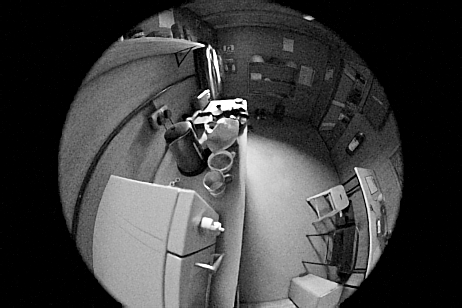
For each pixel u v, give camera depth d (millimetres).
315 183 1333
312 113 2056
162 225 136
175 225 138
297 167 1518
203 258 194
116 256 83
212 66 814
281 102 1987
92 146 145
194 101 786
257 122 2230
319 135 1960
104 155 206
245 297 617
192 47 374
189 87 745
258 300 569
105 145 196
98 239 88
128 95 247
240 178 479
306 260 776
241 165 518
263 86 1832
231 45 1102
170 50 294
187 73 643
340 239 509
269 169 1536
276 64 1213
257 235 1062
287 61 1119
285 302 440
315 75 1221
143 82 296
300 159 1600
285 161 1596
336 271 504
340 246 469
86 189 122
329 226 943
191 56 589
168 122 595
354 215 792
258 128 2099
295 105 2040
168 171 530
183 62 530
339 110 1501
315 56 835
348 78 697
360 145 771
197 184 476
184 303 71
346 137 1073
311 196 1234
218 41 1024
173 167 542
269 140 1879
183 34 242
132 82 233
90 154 140
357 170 589
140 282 67
